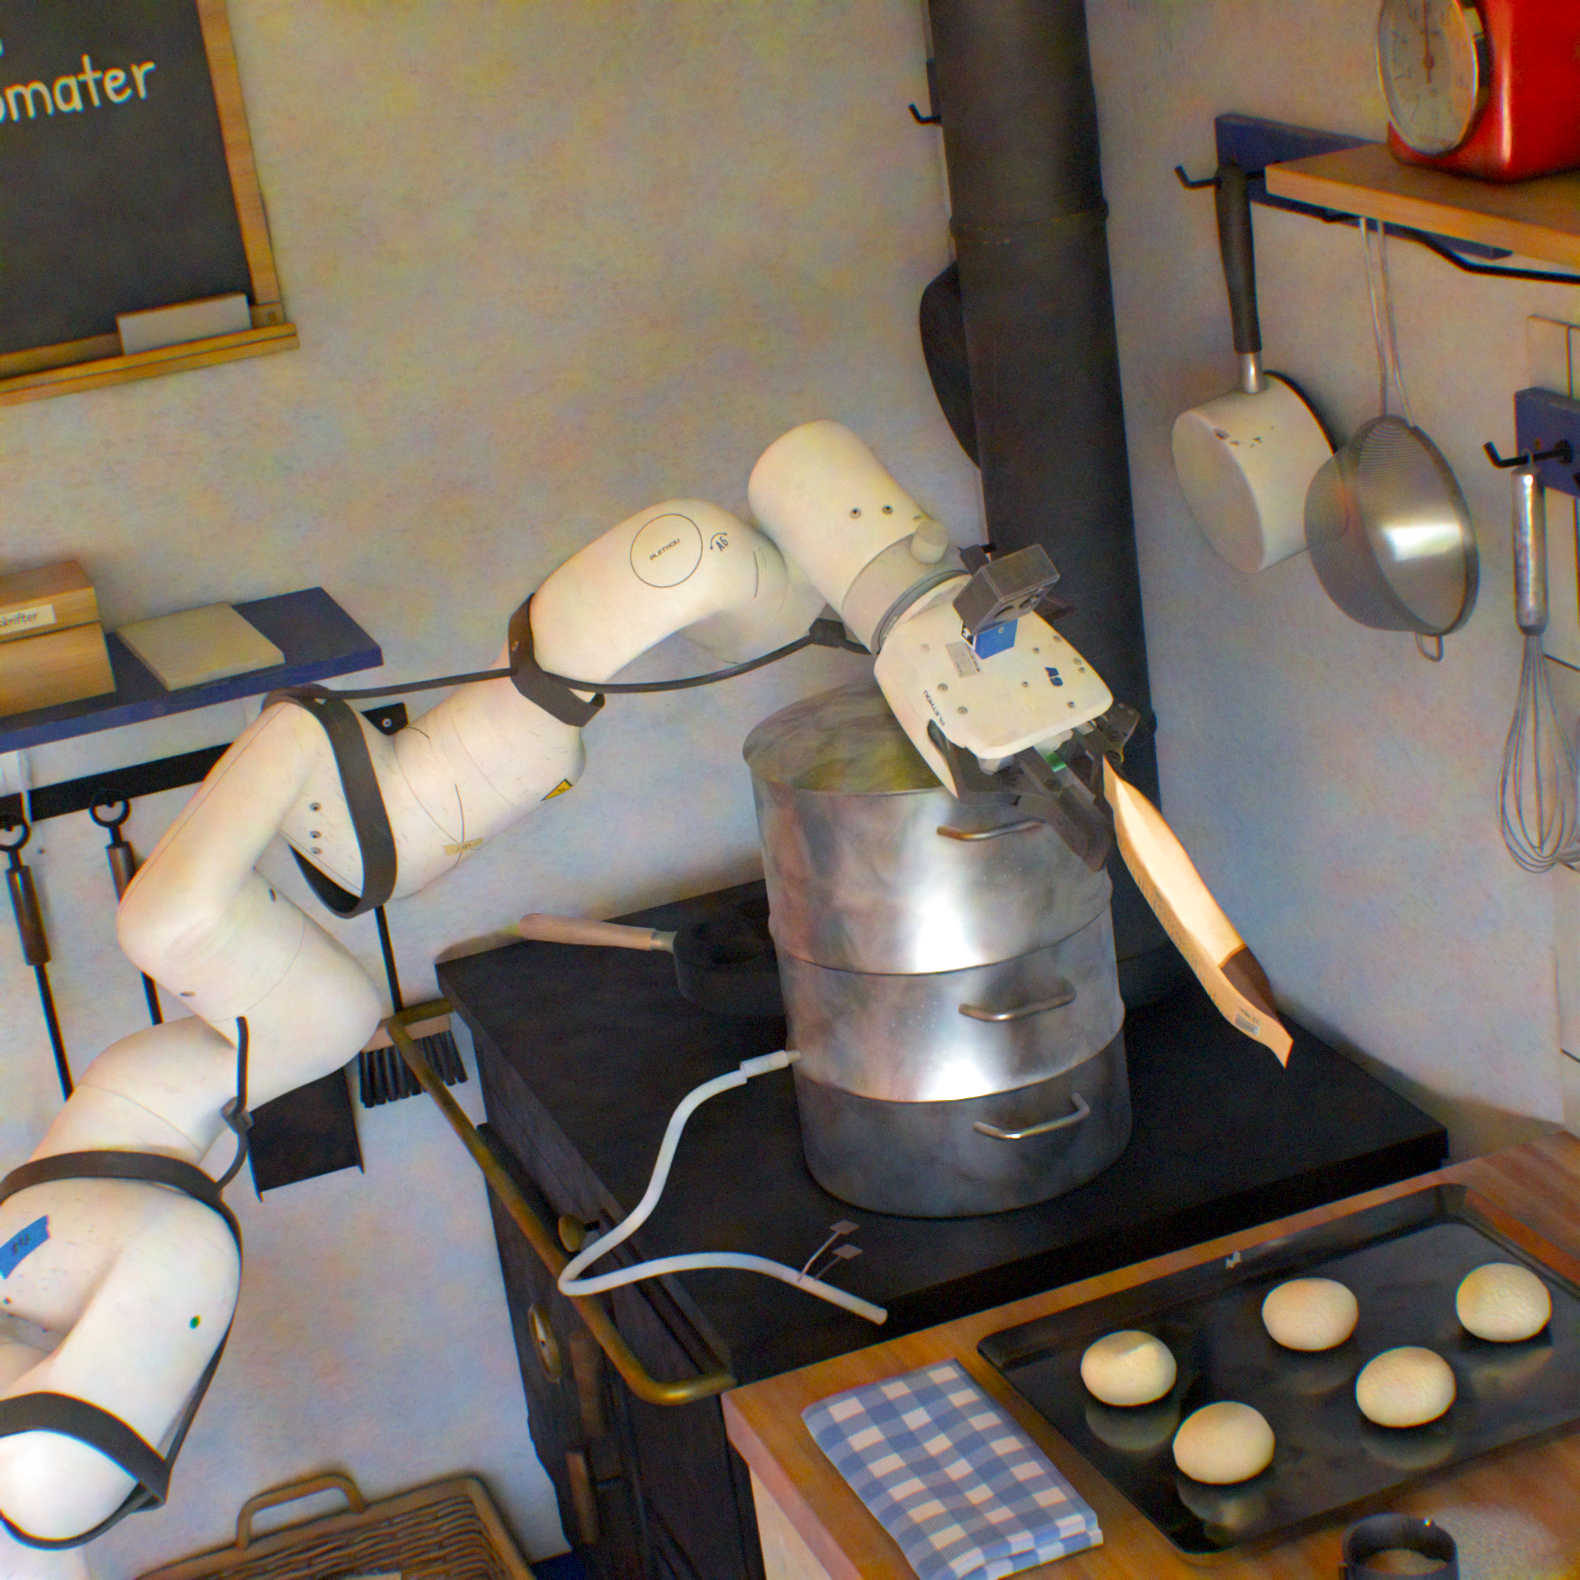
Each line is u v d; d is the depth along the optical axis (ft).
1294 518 7.709
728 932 9.435
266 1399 10.224
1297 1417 6.548
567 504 9.695
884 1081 7.696
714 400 9.765
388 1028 9.574
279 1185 9.879
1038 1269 7.591
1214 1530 6.212
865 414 9.957
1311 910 8.624
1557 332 6.766
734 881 10.274
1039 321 8.146
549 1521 10.736
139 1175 5.874
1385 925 8.237
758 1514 7.046
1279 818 8.671
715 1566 8.063
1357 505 7.532
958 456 10.113
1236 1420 6.350
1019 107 7.952
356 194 9.188
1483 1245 7.102
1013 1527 6.190
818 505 5.848
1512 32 5.848
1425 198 5.947
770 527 5.949
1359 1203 7.367
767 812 7.665
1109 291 8.254
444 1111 8.988
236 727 9.530
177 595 9.348
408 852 6.110
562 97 9.319
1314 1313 6.737
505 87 9.251
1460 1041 8.007
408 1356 10.361
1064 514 8.328
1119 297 8.817
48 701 8.679
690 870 10.207
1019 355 8.189
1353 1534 6.035
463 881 9.938
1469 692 7.539
